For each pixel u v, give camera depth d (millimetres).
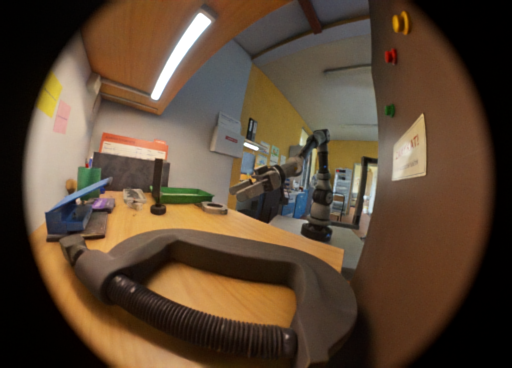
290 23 595
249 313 97
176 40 166
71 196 111
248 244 196
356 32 489
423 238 61
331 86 2150
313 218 622
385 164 214
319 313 70
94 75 181
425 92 59
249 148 2165
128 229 184
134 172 433
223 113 869
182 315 61
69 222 90
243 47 869
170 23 126
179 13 111
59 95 90
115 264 71
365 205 5475
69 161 190
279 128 2827
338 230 755
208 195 517
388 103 174
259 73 2085
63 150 153
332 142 5056
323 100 2685
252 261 145
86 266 54
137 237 137
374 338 61
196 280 128
